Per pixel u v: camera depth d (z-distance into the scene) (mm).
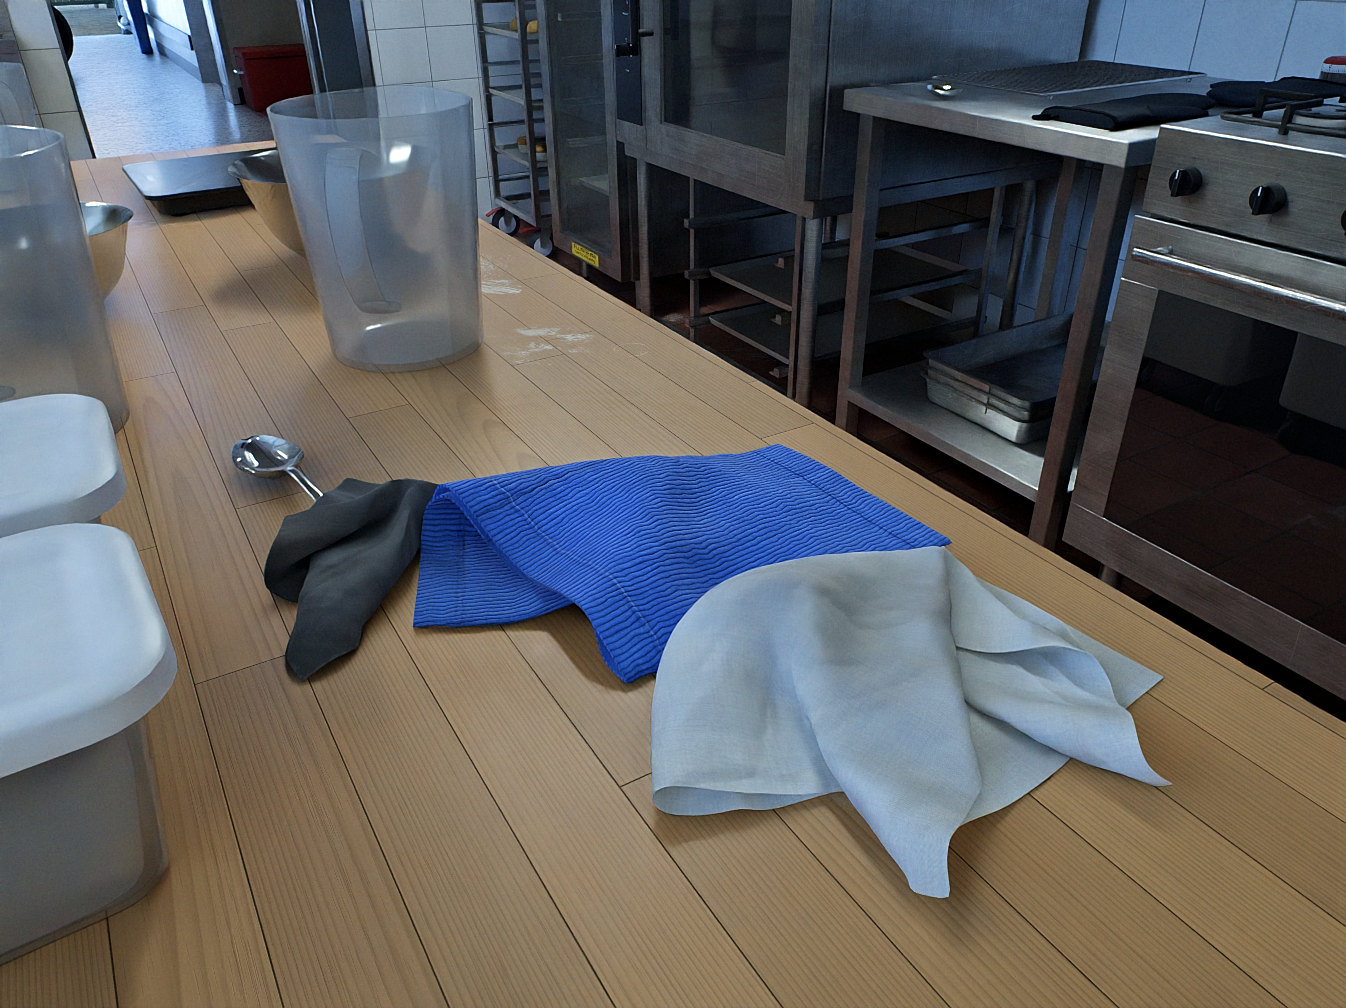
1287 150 1337
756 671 427
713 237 3294
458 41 3991
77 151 3489
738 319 2834
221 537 554
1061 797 384
